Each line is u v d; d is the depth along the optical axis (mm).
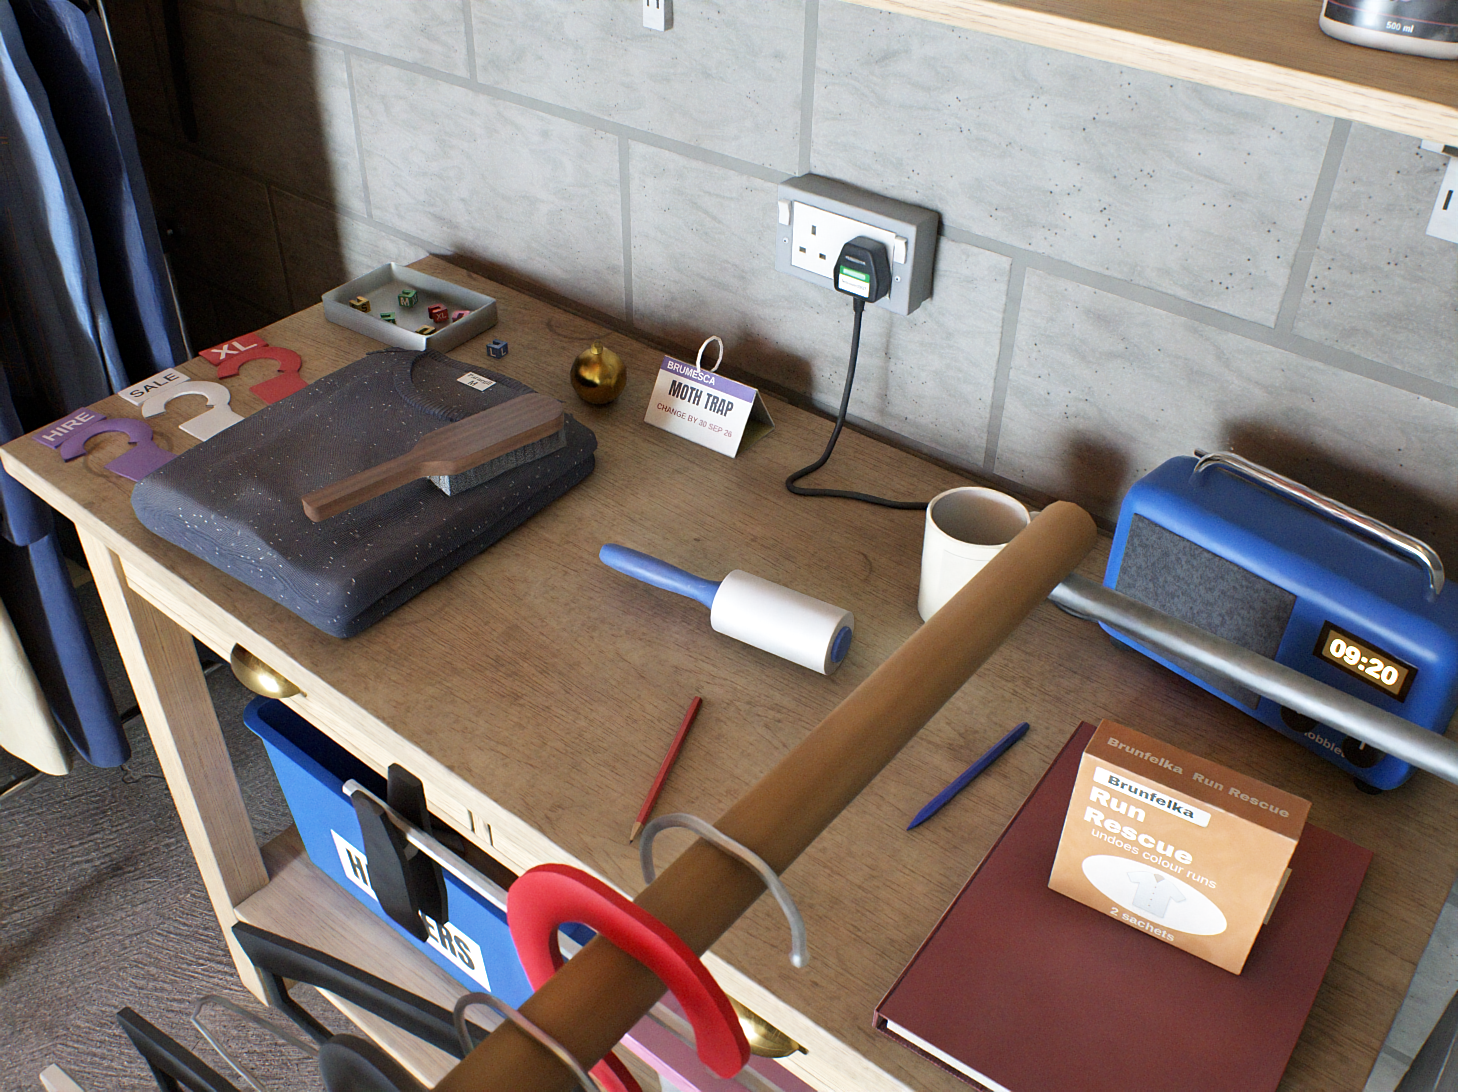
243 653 1156
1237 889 744
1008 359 1156
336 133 1631
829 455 1235
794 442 1275
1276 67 705
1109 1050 739
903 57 1077
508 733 960
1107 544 1151
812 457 1255
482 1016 1530
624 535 1153
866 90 1114
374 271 1501
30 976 1805
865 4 849
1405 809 908
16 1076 1682
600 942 312
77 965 1822
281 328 1449
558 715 975
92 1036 1733
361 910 1647
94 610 2439
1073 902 822
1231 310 999
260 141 1750
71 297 1443
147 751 2155
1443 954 1153
